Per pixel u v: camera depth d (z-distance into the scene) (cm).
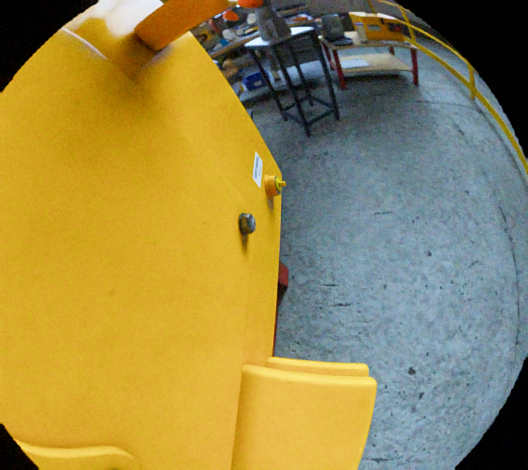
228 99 28.1
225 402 19.4
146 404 11.0
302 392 21.7
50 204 7.0
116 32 8.3
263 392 23.9
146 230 13.0
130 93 10.6
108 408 8.4
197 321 17.1
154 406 11.6
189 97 19.5
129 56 11.0
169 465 10.8
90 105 8.1
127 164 11.4
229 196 23.3
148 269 13.0
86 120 8.1
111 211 10.6
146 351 12.0
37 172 6.1
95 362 8.6
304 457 17.7
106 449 6.6
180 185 16.1
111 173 10.4
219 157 25.3
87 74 7.0
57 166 7.1
